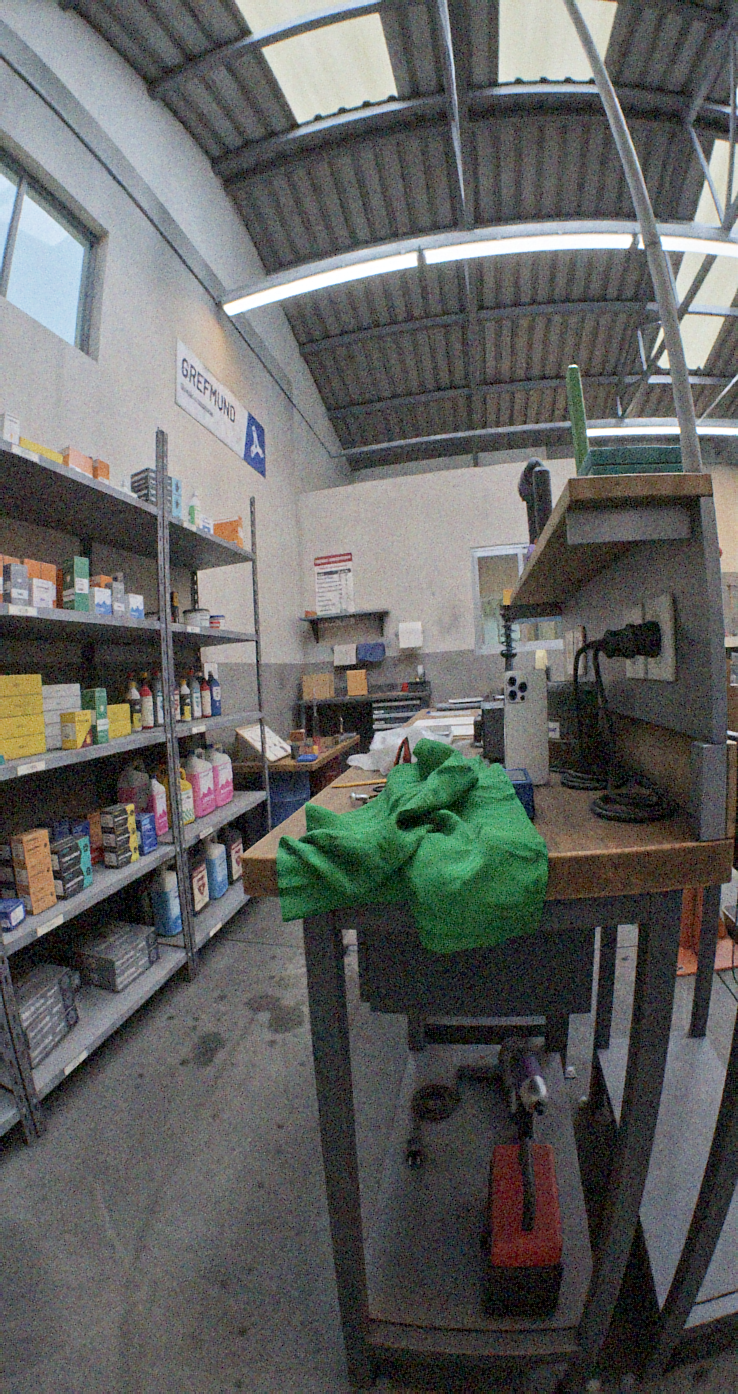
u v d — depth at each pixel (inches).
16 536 69.29
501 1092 44.92
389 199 148.28
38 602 57.35
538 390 239.44
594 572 33.36
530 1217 24.89
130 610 75.39
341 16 78.45
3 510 64.05
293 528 199.66
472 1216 32.11
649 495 17.22
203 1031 69.18
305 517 203.62
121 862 71.59
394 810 24.06
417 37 88.65
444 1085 46.73
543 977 29.54
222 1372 24.76
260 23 79.61
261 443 168.81
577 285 174.87
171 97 96.66
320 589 203.41
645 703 25.20
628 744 30.69
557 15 75.73
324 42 88.84
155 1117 51.91
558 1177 33.96
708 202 124.43
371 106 113.91
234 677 145.56
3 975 45.15
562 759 32.38
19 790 69.13
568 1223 29.58
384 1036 66.99
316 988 22.66
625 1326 24.33
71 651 82.11
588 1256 26.41
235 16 76.74
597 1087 48.16
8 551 67.76
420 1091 46.45
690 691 19.09
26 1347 21.74
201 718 111.81
